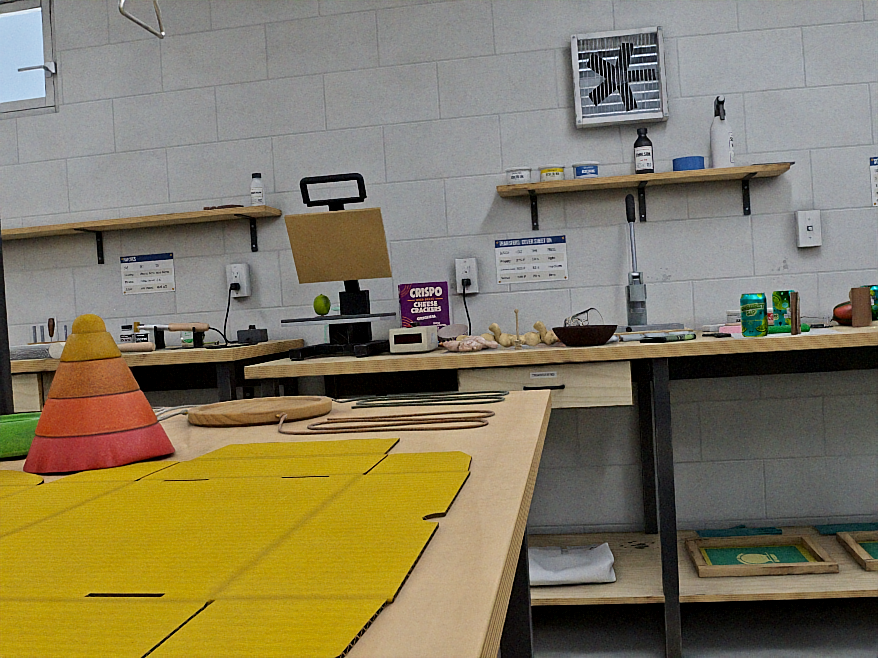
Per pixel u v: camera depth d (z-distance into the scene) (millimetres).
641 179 2716
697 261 2854
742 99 2814
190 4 3084
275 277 3071
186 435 904
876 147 2756
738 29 2807
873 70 2748
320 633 308
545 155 2916
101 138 3153
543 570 2410
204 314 3116
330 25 3010
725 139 2718
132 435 723
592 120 2820
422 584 367
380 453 698
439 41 2955
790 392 2825
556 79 2901
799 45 2780
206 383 3093
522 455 664
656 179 2719
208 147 3092
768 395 2835
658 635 2445
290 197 3053
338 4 3003
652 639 2419
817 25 2769
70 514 531
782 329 2304
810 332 2263
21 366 2522
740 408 2850
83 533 480
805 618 2481
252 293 3086
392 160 2994
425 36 2962
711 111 2830
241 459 710
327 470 635
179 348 2663
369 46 2992
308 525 471
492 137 2940
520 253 2938
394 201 2998
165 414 1130
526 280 2938
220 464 689
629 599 2272
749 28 2802
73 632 321
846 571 2334
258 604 344
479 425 830
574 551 2690
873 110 2753
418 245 2991
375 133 2999
